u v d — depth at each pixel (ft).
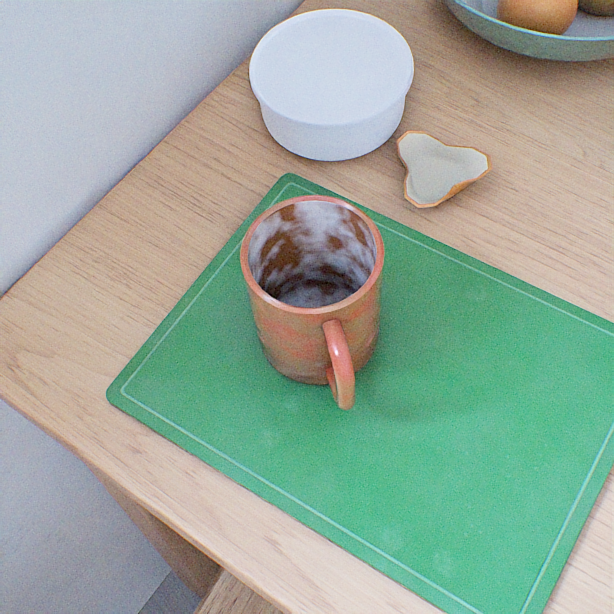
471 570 1.511
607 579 1.512
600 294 1.819
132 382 1.743
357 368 1.702
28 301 1.887
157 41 1.982
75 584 3.136
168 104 2.141
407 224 1.942
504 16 2.133
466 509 1.569
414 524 1.559
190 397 1.718
